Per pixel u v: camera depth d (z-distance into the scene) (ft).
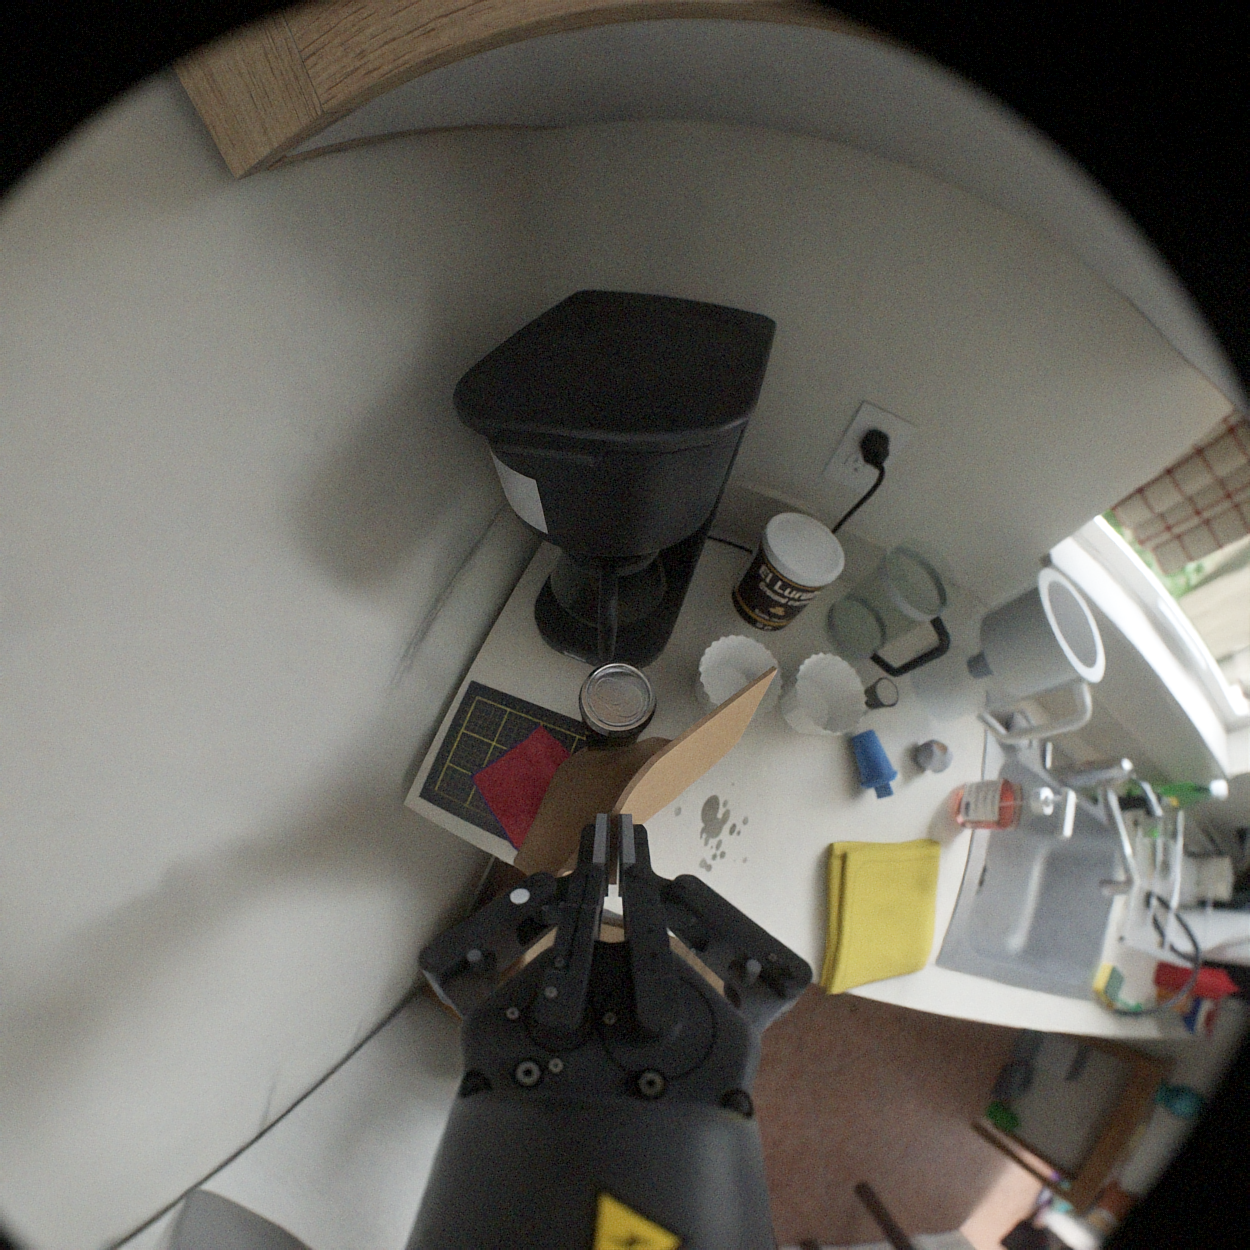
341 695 0.992
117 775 0.414
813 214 0.320
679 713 1.440
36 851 0.257
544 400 0.486
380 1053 1.994
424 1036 2.404
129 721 0.422
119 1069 0.341
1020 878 1.383
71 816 0.326
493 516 1.346
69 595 0.265
